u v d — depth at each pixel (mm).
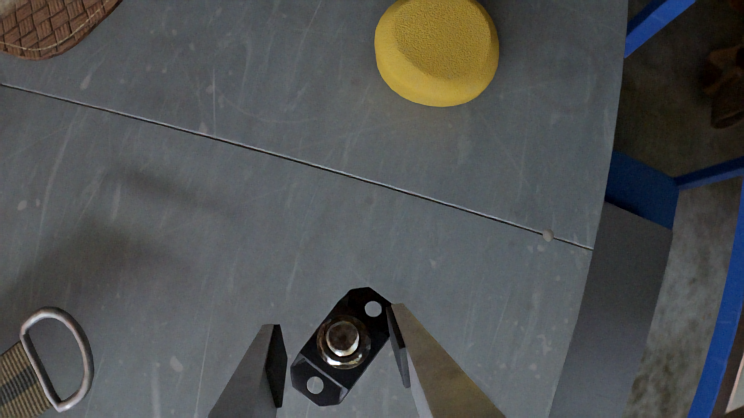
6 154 257
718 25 1339
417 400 130
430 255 266
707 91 1242
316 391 256
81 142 261
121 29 268
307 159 267
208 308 257
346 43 273
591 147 276
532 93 277
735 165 823
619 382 896
